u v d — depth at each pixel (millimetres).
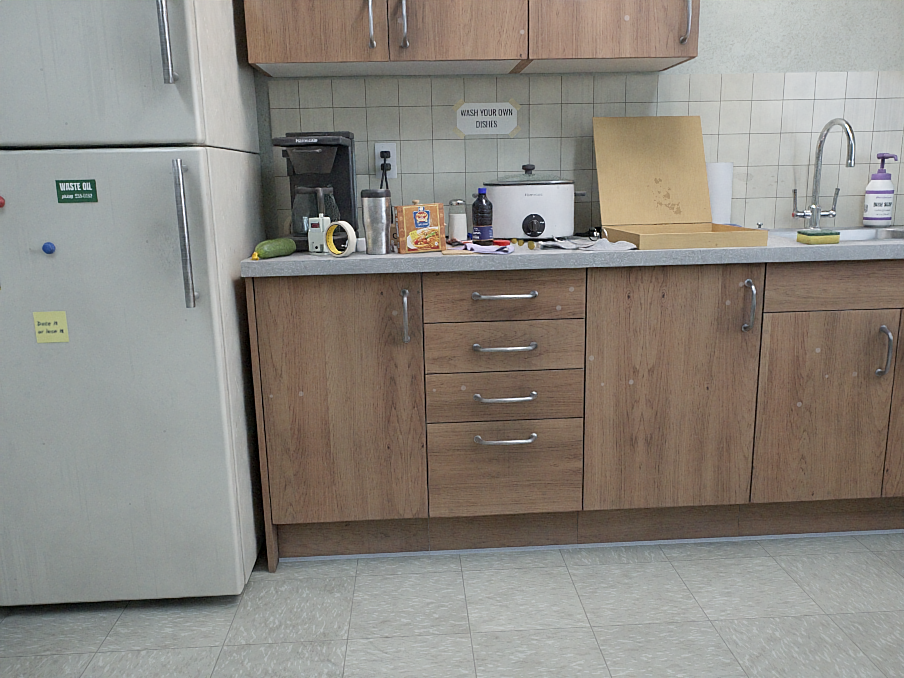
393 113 2507
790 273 2105
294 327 2060
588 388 2144
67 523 1946
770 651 1801
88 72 1720
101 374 1869
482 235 2187
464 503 2198
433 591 2093
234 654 1834
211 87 1877
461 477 2180
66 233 1792
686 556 2253
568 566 2211
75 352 1854
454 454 2164
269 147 2514
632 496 2223
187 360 1873
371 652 1830
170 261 1820
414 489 2180
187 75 1733
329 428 2127
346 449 2143
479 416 2144
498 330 2094
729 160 2602
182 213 1739
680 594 2052
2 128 1735
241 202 2171
